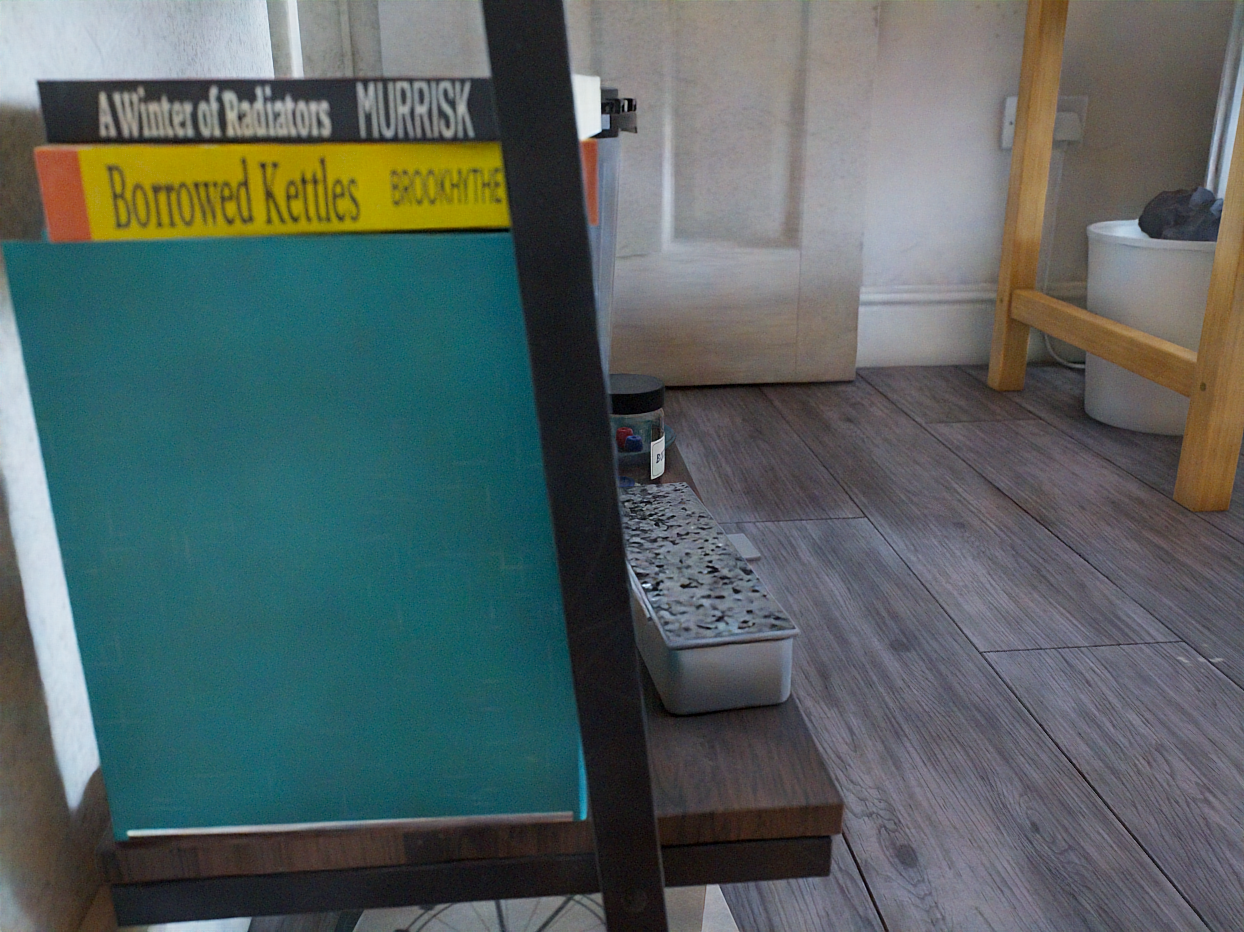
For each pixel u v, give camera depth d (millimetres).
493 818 435
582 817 439
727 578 557
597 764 411
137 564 391
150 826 427
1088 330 1529
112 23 539
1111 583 1112
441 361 373
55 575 450
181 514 386
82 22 501
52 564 448
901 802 773
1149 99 1880
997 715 879
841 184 1750
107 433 374
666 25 1650
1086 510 1304
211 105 360
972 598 1081
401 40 1620
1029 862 712
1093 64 1852
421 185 367
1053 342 1990
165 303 361
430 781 428
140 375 369
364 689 413
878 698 905
